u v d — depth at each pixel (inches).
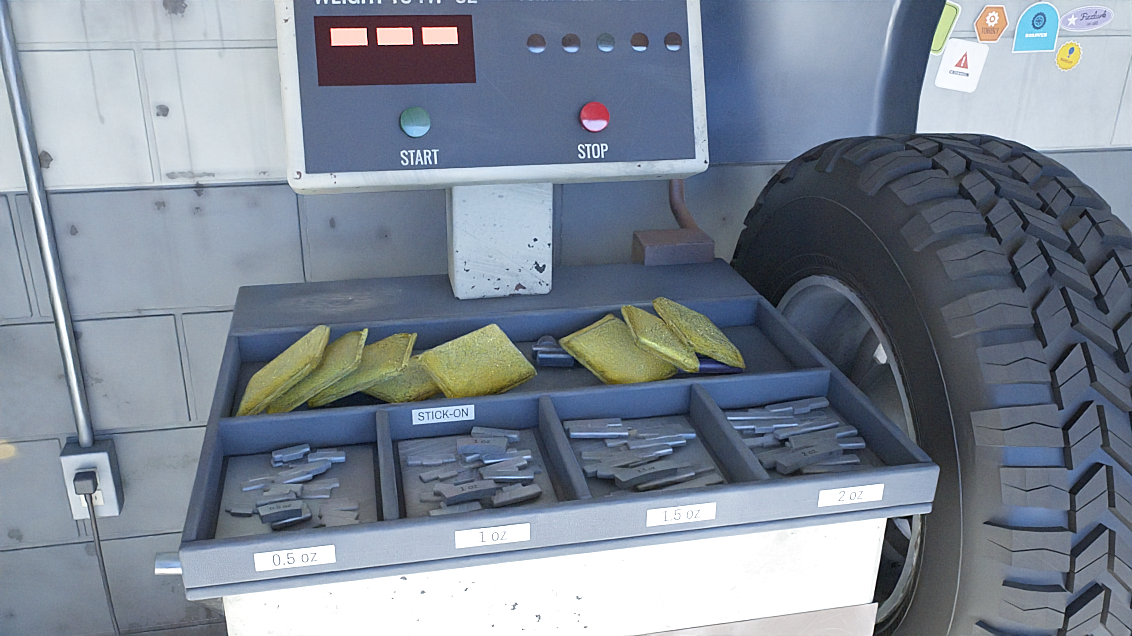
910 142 42.14
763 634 37.56
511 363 42.25
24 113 53.57
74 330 59.67
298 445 37.60
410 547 31.30
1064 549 33.47
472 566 32.12
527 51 43.80
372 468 36.35
